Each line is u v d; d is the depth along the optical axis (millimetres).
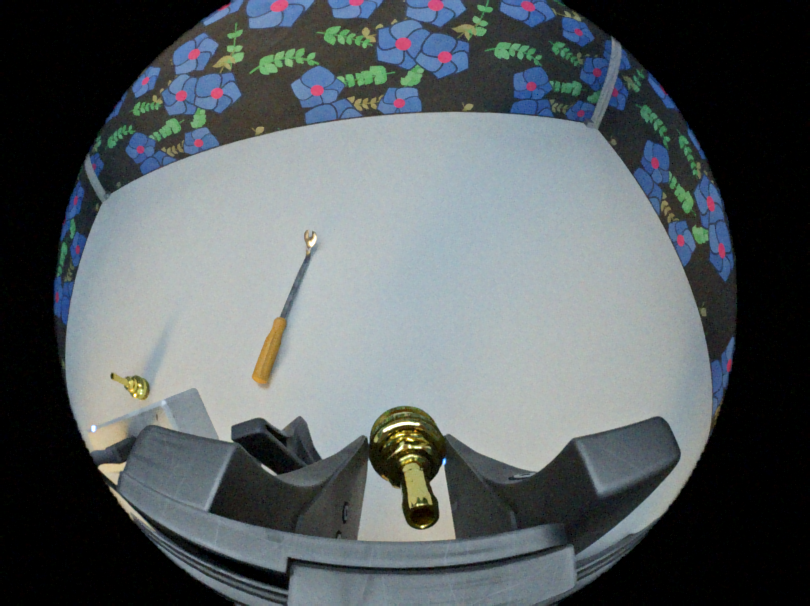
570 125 591
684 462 273
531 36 405
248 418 340
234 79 434
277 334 370
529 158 525
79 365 354
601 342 373
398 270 422
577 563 53
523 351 372
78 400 321
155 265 438
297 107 531
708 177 267
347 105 549
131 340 380
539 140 553
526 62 468
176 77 370
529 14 351
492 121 577
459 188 487
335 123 574
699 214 343
